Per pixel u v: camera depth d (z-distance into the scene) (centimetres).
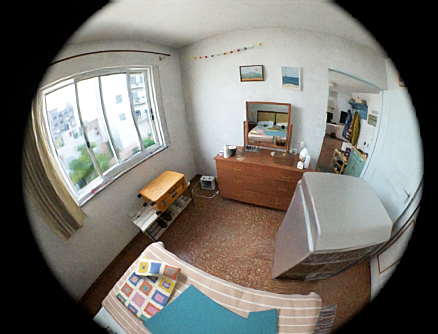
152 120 145.3
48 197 25.0
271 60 104.6
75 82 37.2
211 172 237.7
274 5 34.9
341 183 65.2
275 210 168.3
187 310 37.9
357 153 135.9
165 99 147.7
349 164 162.7
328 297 43.0
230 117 167.9
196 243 133.8
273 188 142.0
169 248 125.9
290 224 87.0
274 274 80.9
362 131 133.8
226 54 119.5
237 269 102.3
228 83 142.4
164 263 63.3
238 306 41.4
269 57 103.3
